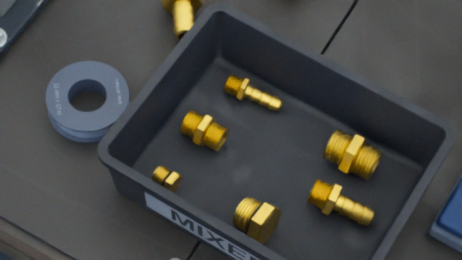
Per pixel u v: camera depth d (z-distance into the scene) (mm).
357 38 767
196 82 736
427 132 686
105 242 682
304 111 732
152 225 689
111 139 661
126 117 669
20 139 716
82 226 687
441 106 742
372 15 777
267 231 673
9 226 689
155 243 683
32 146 714
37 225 686
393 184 707
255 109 731
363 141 694
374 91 686
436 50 764
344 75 691
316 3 780
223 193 699
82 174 705
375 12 778
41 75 741
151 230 688
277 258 627
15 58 747
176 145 715
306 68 706
